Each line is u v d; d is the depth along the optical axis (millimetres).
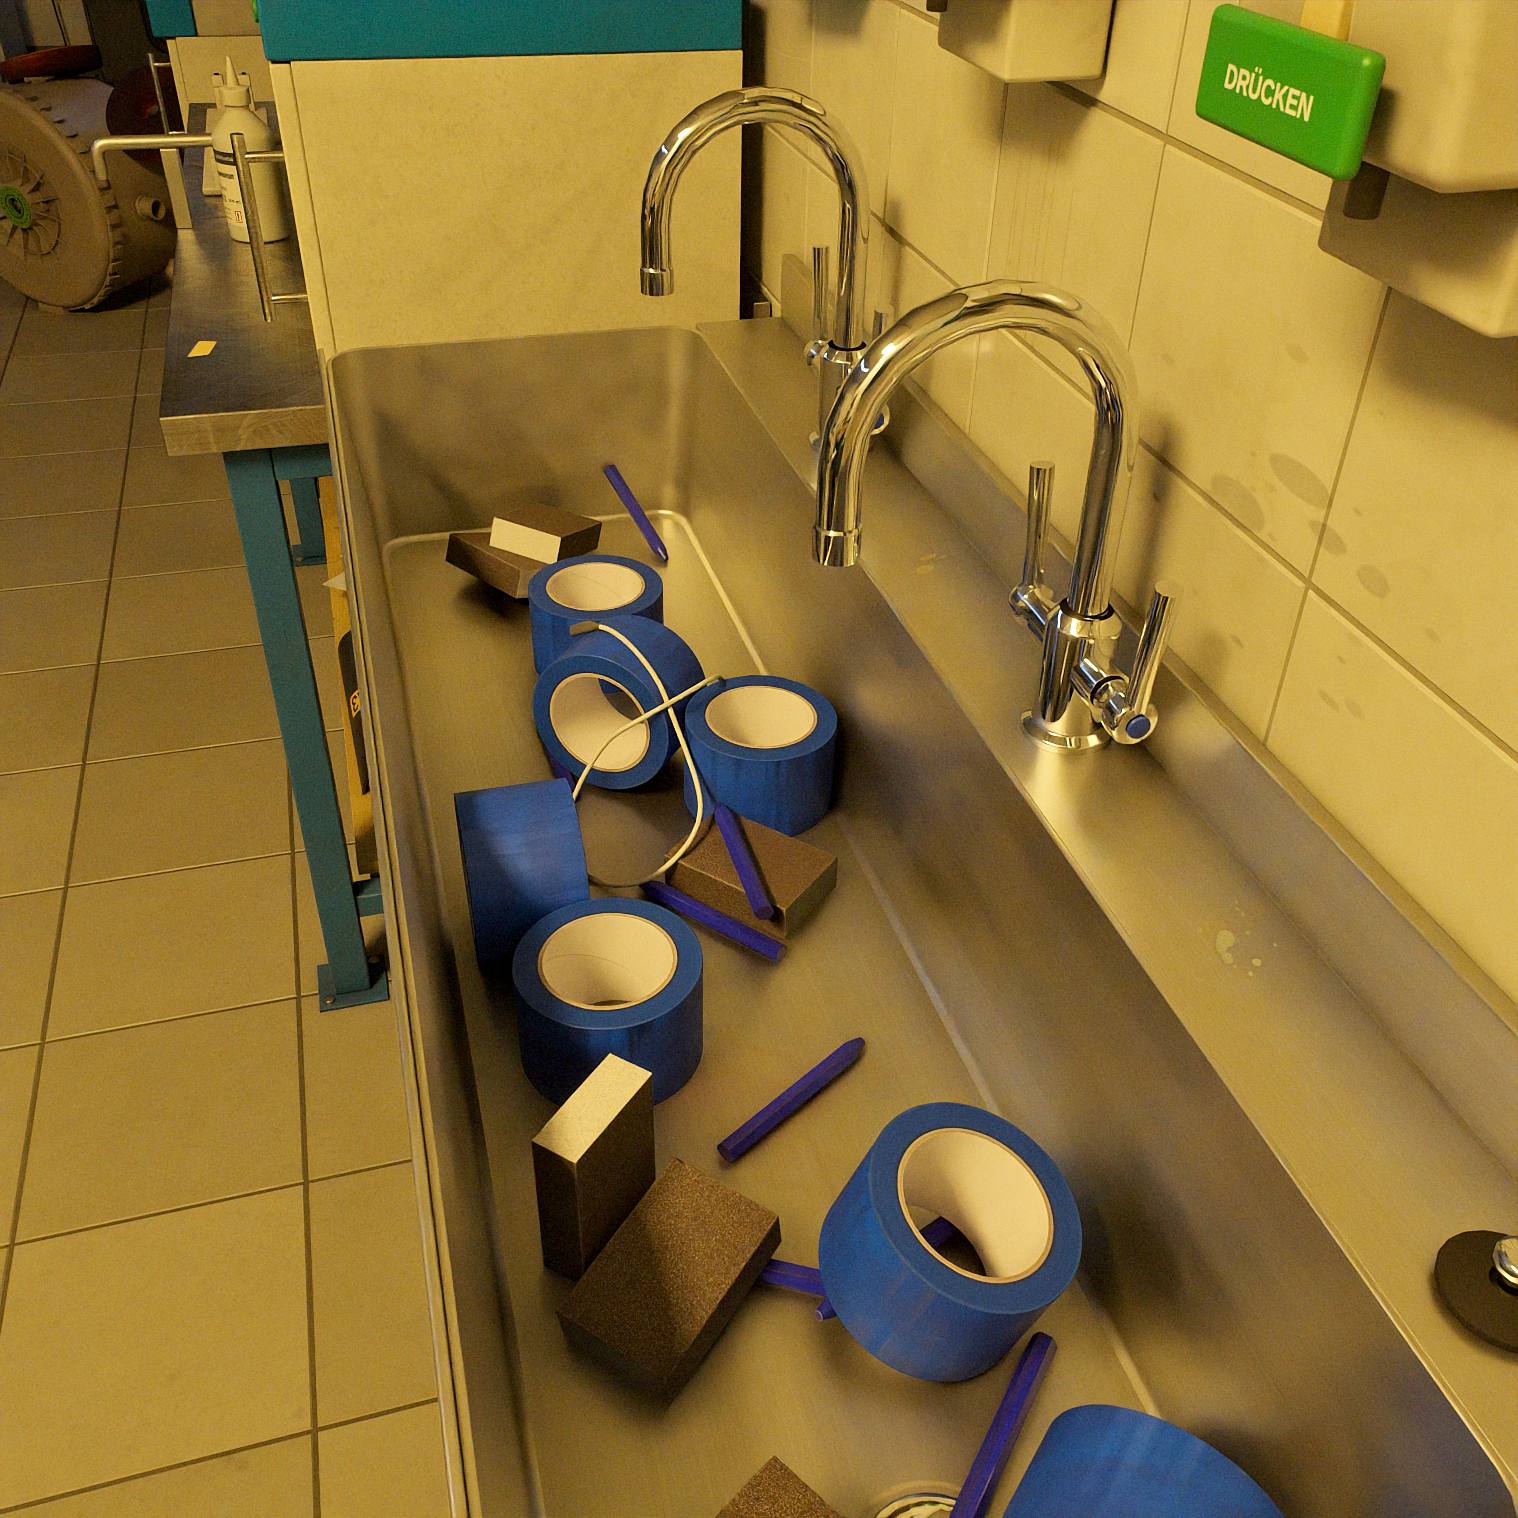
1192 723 802
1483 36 421
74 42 6065
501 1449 607
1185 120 753
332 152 1321
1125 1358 746
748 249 1562
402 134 1328
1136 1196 731
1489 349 577
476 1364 582
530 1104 870
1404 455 631
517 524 1335
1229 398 749
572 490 1462
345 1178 1670
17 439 3244
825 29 1241
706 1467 696
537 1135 726
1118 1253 752
